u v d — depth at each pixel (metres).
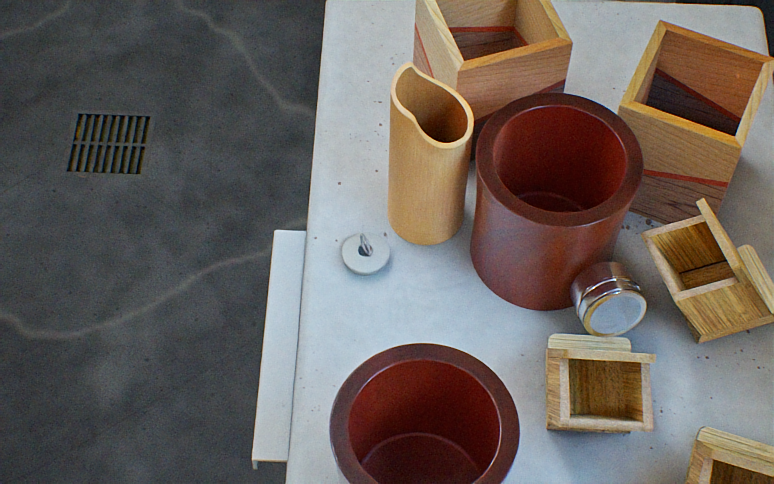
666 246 1.288
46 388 2.229
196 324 2.299
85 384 2.234
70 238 2.392
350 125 1.466
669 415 1.280
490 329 1.329
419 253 1.377
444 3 1.390
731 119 1.399
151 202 2.437
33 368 2.249
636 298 1.262
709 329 1.301
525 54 1.318
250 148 2.507
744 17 1.561
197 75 2.601
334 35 1.537
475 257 1.355
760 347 1.322
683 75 1.379
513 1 1.424
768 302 1.324
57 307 2.314
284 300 1.358
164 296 2.329
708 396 1.292
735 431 1.272
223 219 2.418
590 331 1.279
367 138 1.457
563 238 1.224
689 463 1.247
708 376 1.304
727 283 1.234
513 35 1.468
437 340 1.321
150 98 2.568
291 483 1.240
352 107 1.480
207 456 2.166
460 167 1.289
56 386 2.231
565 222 1.207
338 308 1.340
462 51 1.465
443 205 1.326
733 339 1.327
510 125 1.279
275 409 1.291
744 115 1.280
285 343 1.331
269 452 1.267
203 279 2.349
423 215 1.336
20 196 2.440
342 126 1.465
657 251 1.252
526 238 1.238
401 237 1.386
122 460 2.160
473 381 1.126
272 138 2.520
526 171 1.367
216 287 2.340
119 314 2.308
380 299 1.346
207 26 2.671
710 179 1.312
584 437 1.267
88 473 2.147
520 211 1.213
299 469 1.245
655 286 1.359
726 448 1.238
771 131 1.470
